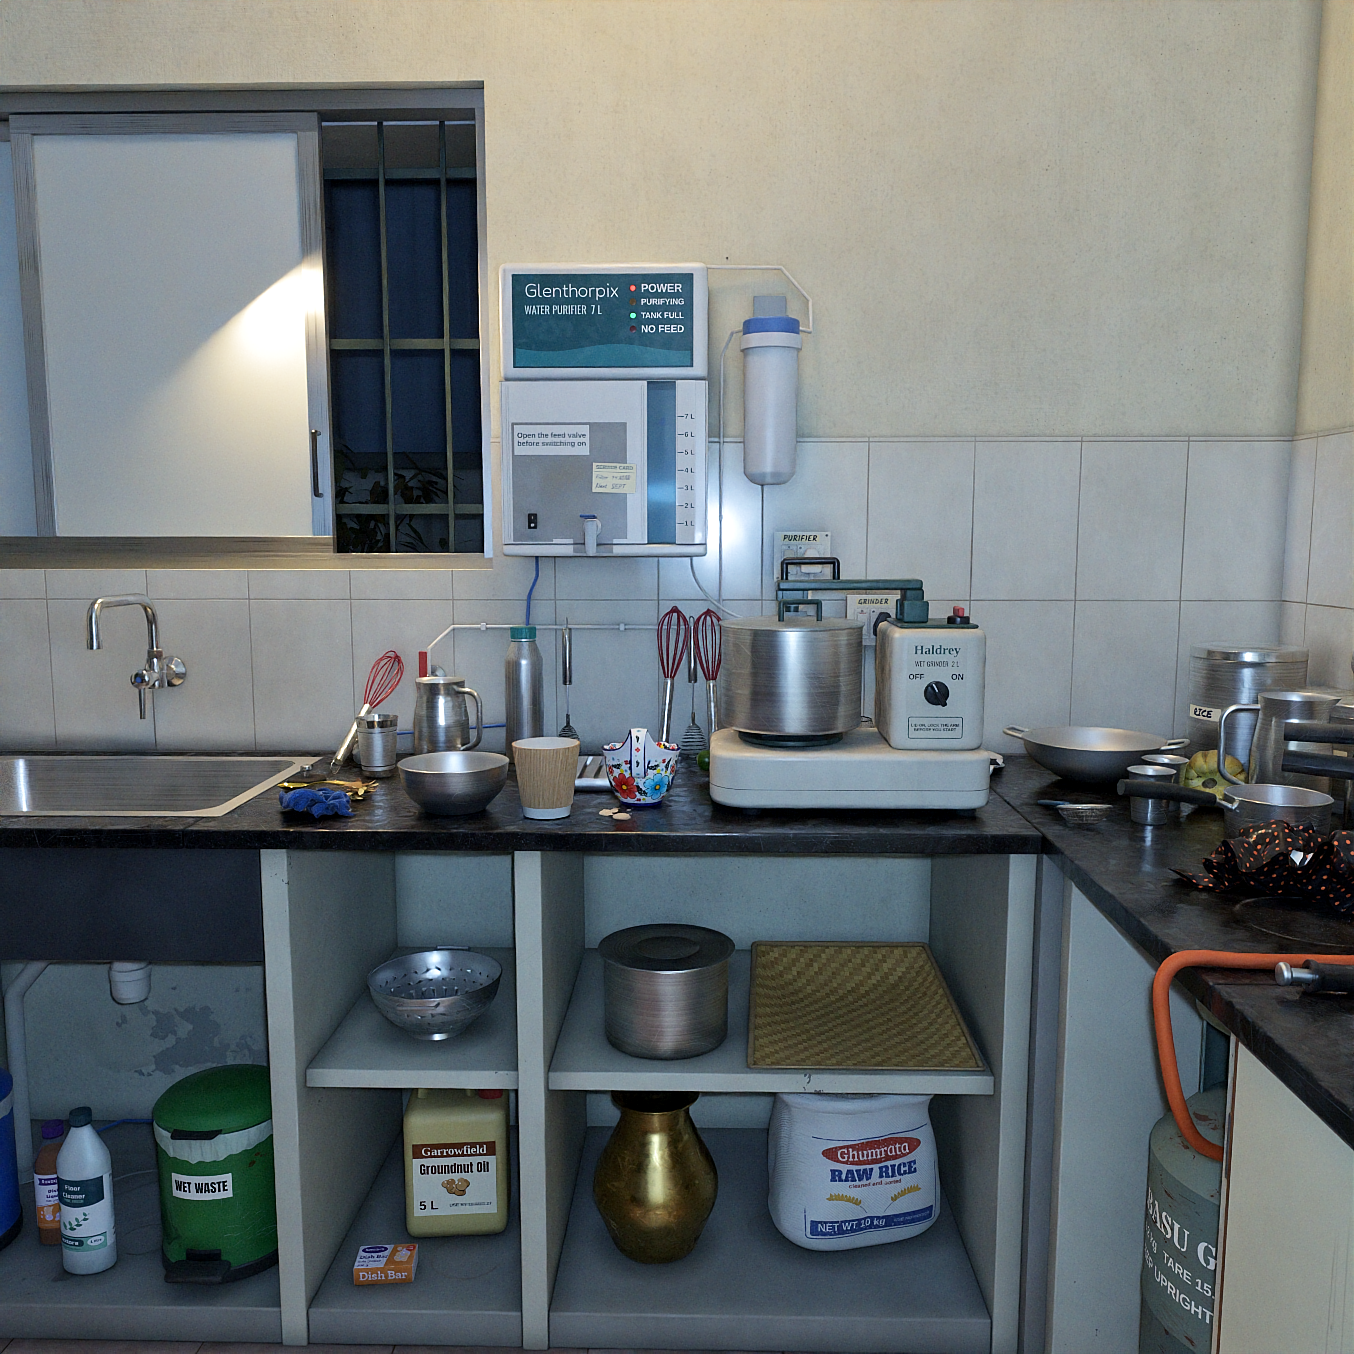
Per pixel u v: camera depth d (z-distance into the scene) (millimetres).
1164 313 2175
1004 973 1738
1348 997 1084
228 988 2384
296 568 2311
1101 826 1720
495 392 2223
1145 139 2138
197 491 2313
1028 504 2217
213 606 2279
